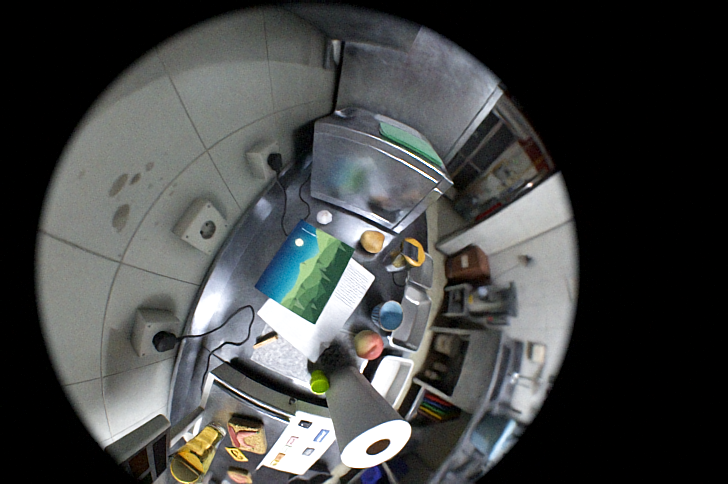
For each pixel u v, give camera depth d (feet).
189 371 0.874
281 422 0.584
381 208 1.214
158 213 0.418
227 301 1.199
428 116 0.728
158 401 0.455
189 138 0.343
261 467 0.533
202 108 0.271
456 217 5.647
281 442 0.591
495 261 2.392
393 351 1.075
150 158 0.236
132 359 0.328
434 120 0.723
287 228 1.432
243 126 0.573
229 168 0.724
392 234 1.452
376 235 1.212
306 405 0.816
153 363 0.502
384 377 0.991
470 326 2.921
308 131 1.312
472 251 3.003
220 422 0.533
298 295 1.229
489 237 2.296
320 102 1.032
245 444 0.416
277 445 0.574
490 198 3.455
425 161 0.567
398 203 1.042
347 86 0.848
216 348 1.037
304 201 1.523
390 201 1.074
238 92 0.334
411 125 1.017
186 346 0.820
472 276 3.097
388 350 1.081
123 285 0.310
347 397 0.593
